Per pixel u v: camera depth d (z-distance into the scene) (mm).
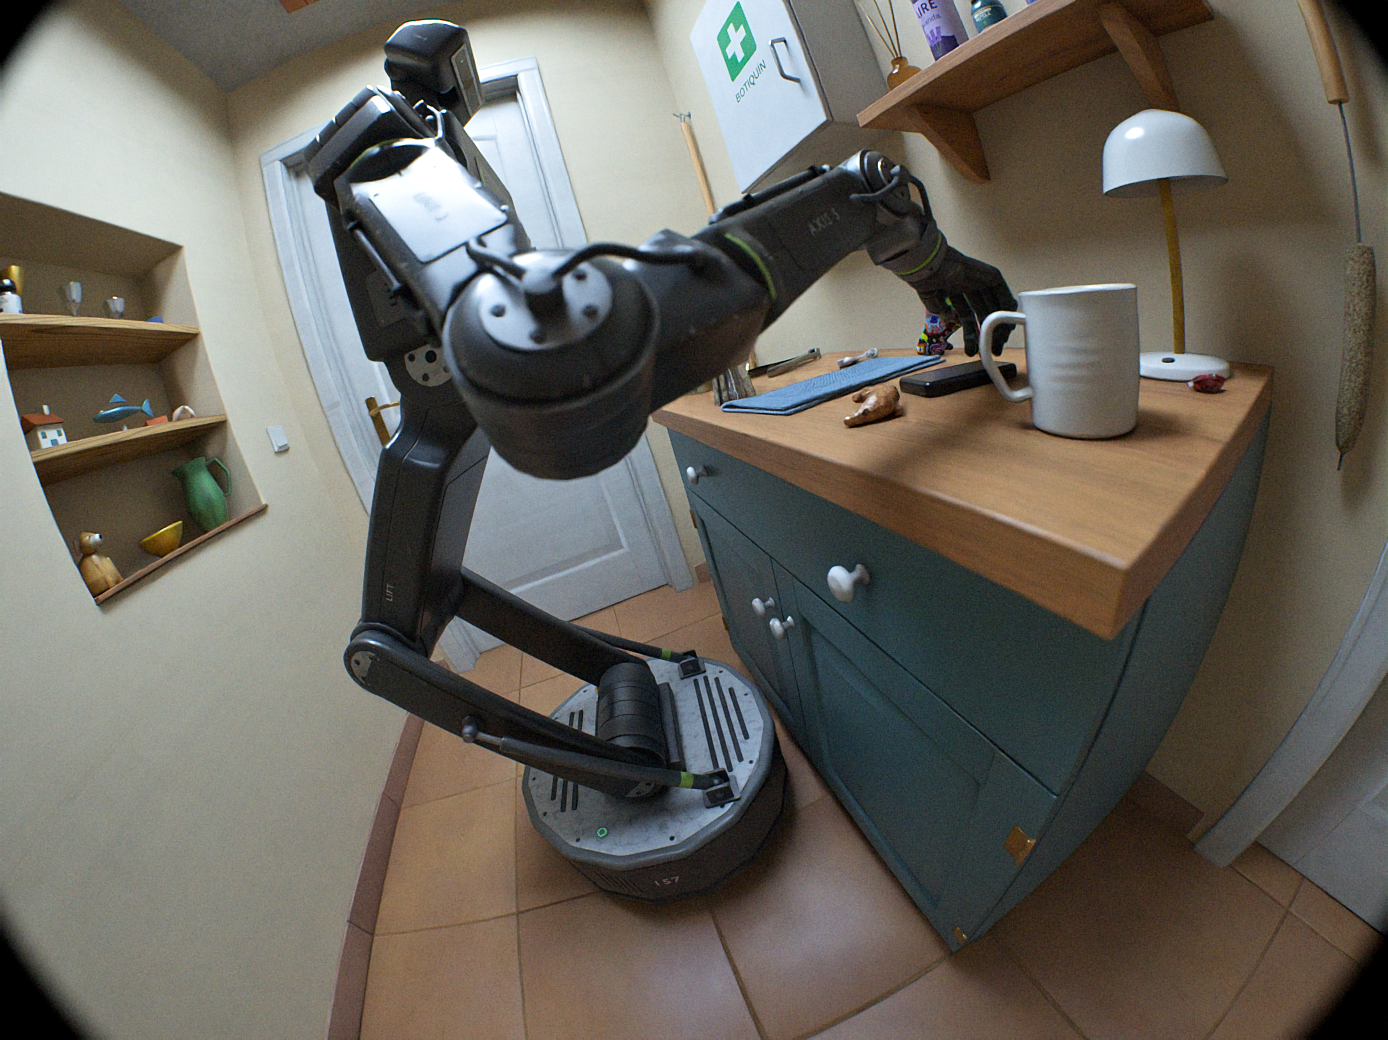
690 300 183
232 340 818
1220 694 334
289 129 808
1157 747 431
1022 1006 285
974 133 440
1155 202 277
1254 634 286
